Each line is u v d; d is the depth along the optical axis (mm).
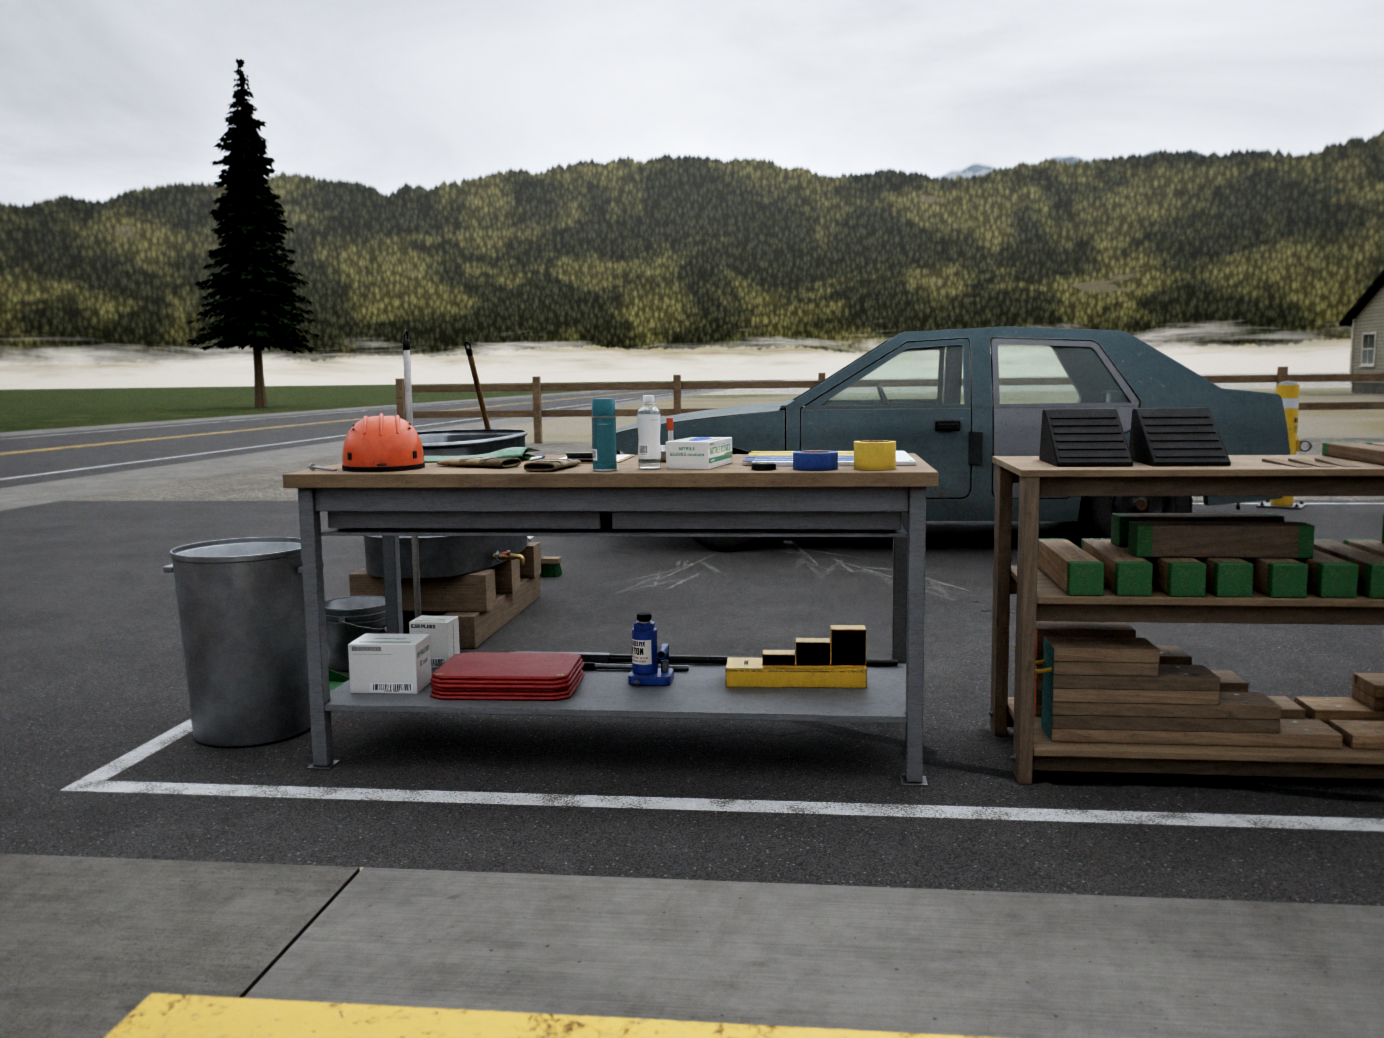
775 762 3230
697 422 6992
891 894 2402
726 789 3024
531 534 3110
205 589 3335
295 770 3216
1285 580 2906
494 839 2716
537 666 3333
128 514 9571
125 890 2468
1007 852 2604
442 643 3588
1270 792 2952
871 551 7050
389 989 2053
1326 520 8211
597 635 4851
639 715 3108
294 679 3487
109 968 2140
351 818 2858
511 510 3087
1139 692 3031
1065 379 18309
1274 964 2099
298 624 3484
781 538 7663
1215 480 2917
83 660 4530
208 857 2634
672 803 2929
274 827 2806
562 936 2240
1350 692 3852
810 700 3187
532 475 3027
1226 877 2462
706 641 4715
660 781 3091
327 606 4416
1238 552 3005
